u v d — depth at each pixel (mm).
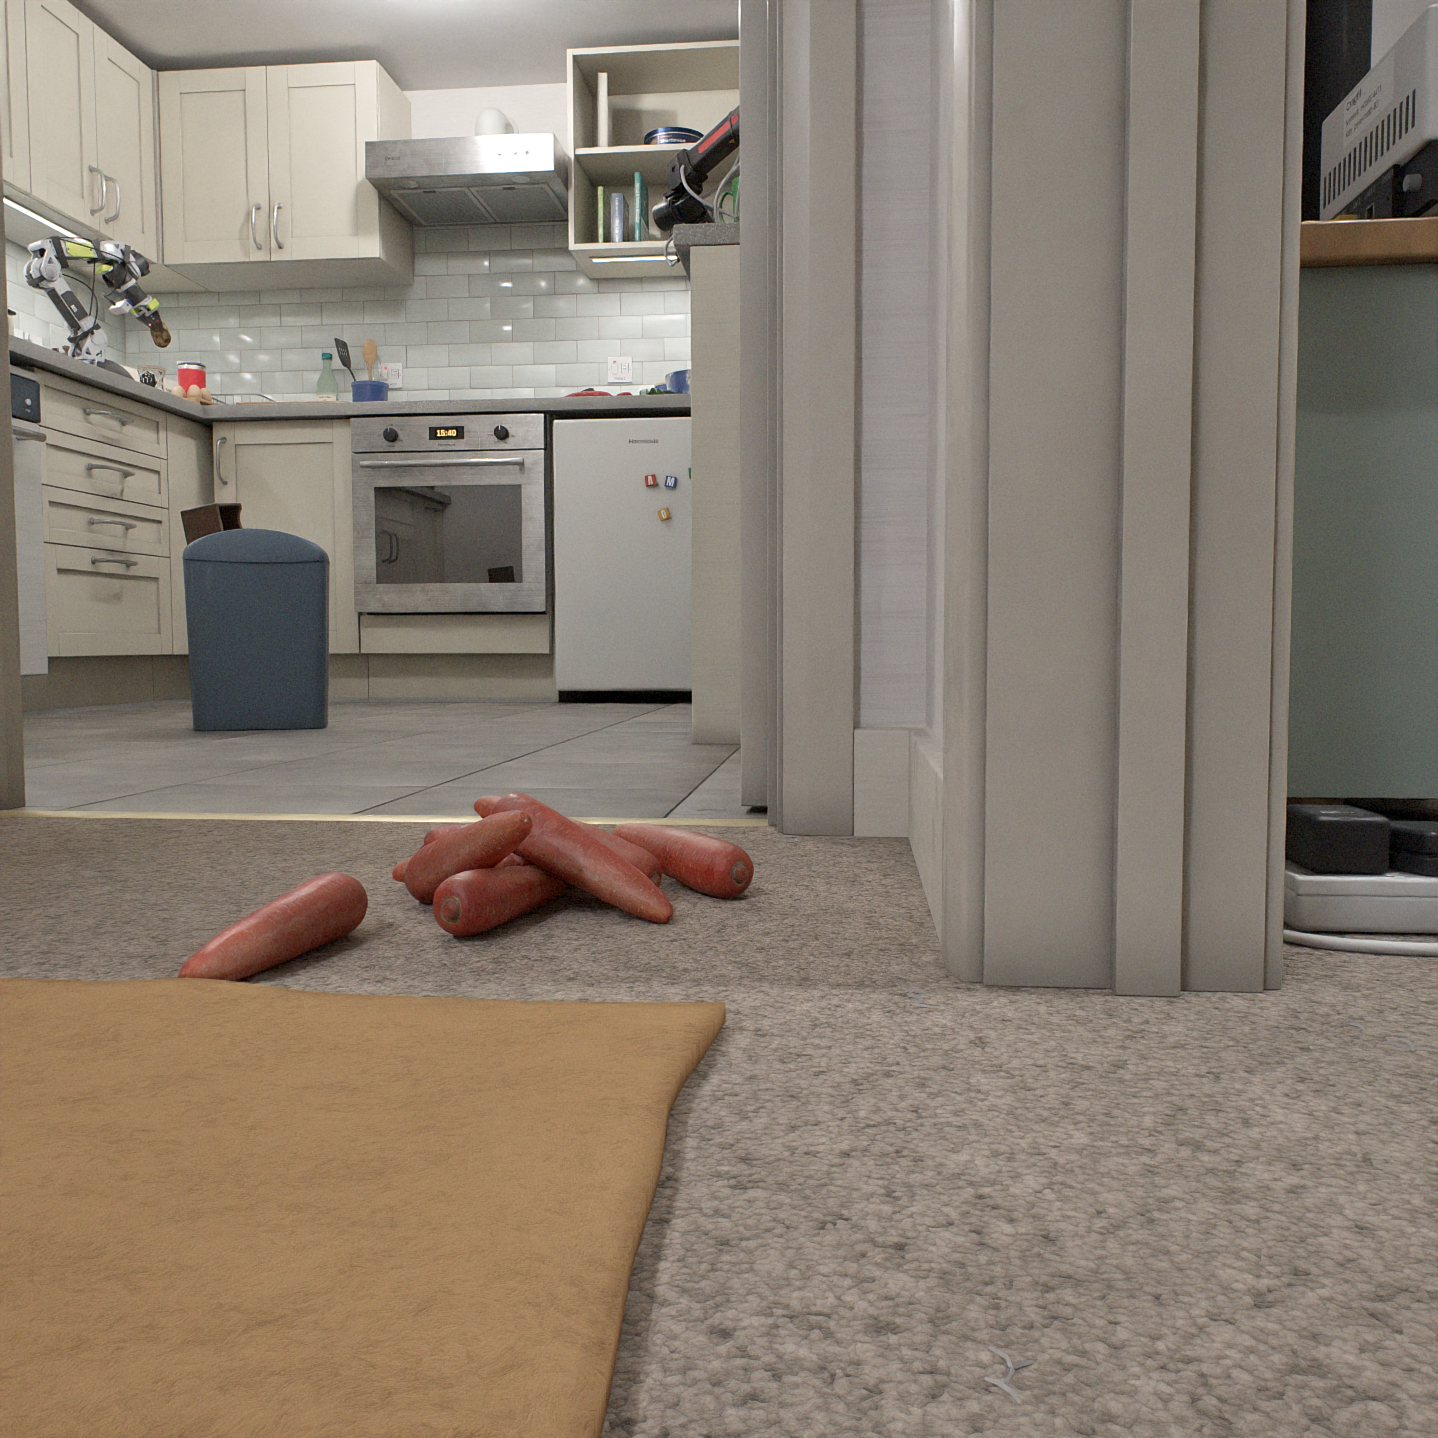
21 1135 437
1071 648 633
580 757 1964
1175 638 616
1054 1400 293
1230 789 629
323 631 2640
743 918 809
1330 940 720
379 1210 373
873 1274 352
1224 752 628
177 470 3735
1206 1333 322
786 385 1139
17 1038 535
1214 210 613
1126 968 628
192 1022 549
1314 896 757
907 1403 292
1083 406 625
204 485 3891
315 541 3842
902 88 1124
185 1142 430
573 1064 494
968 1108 478
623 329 4271
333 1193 389
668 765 1833
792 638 1151
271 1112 457
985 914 646
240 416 3790
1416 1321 327
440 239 4319
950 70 674
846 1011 604
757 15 1256
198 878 953
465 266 4315
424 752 2062
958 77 644
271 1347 301
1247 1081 506
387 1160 411
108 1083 487
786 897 876
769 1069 522
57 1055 517
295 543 2605
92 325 3489
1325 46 1065
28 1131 440
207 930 779
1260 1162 427
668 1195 403
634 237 4230
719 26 3858
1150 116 602
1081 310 622
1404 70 865
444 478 3736
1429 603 853
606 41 3952
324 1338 303
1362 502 853
